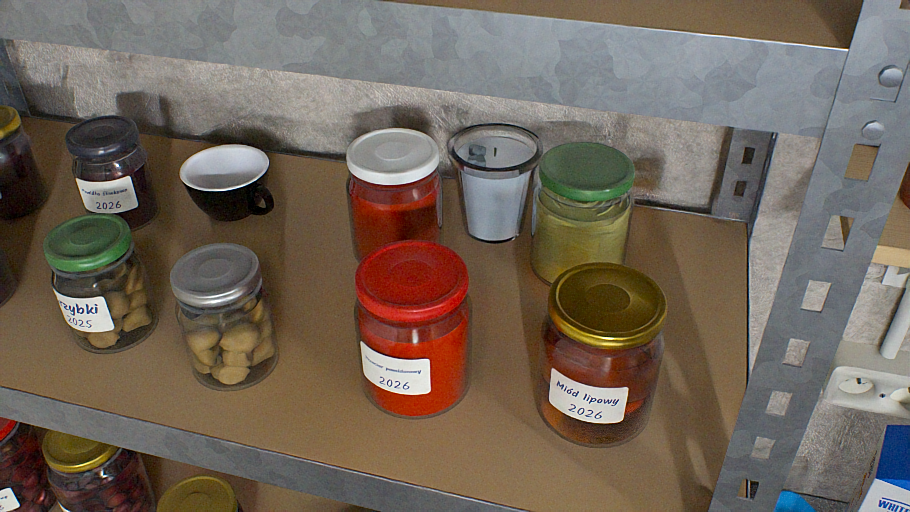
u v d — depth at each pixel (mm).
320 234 819
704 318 718
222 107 966
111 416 635
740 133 779
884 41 317
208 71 941
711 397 645
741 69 340
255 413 635
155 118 1004
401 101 895
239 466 627
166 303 737
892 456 842
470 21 360
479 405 640
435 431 620
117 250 642
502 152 781
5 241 812
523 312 726
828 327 403
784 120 348
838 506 1065
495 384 658
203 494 871
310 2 376
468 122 888
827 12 355
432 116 896
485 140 800
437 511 591
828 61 329
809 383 427
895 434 866
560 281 585
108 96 1004
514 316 722
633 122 835
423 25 368
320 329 710
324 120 938
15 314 726
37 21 425
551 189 694
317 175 905
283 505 990
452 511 586
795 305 401
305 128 952
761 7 360
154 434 633
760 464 472
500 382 660
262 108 951
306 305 734
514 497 573
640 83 356
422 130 910
